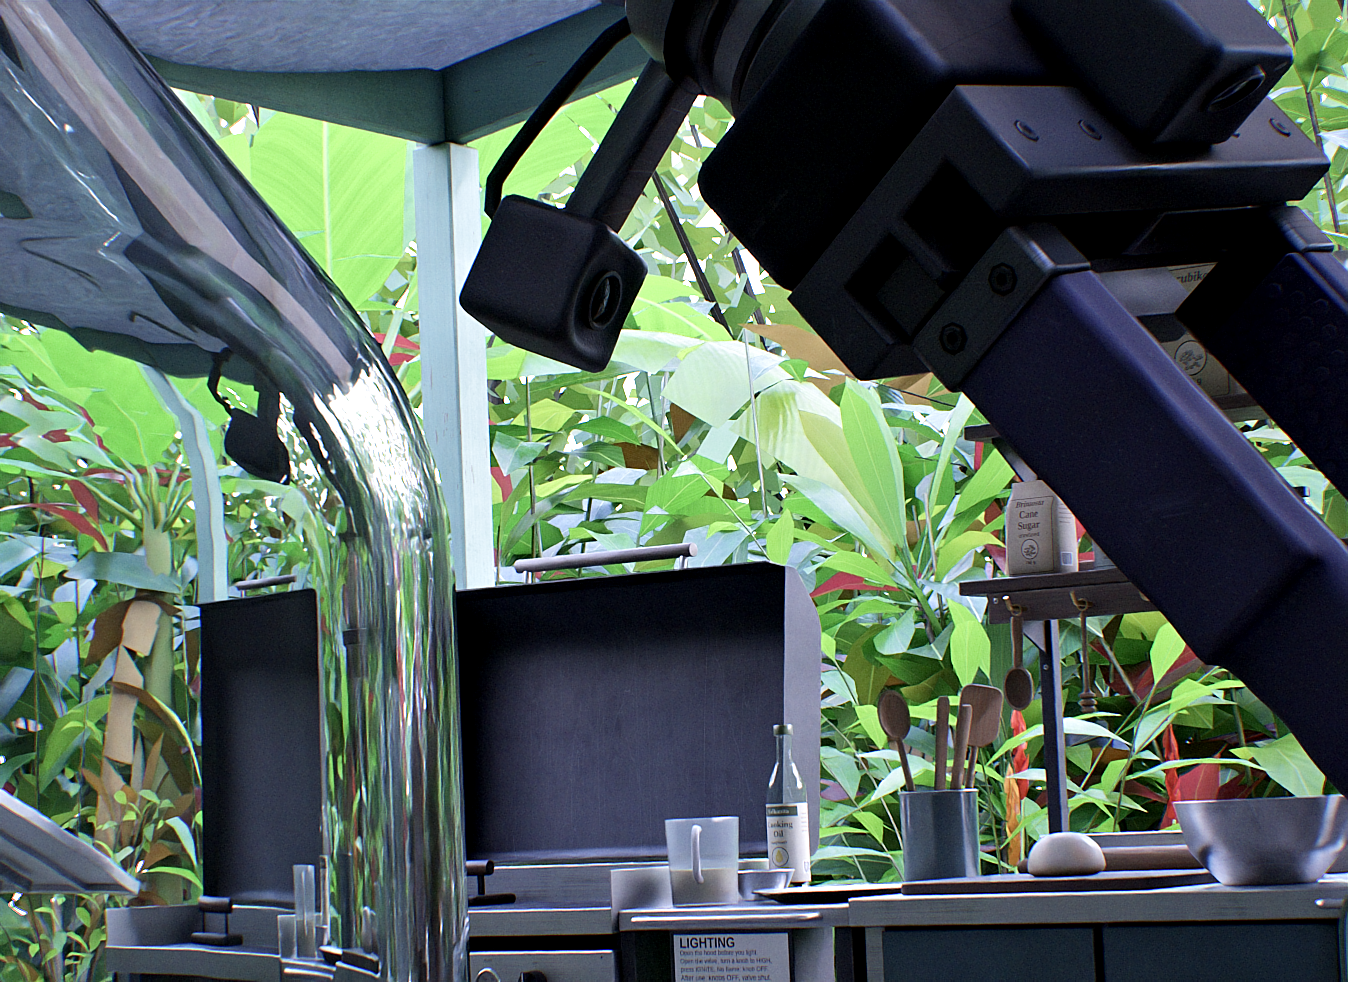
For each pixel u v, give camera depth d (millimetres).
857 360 514
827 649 8378
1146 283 591
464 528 5773
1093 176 509
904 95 504
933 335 509
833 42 510
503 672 5690
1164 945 4266
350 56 5545
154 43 5195
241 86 5420
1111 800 8106
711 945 4686
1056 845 4533
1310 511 490
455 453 5787
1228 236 575
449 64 5877
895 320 515
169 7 5043
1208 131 543
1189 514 488
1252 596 483
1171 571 491
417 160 5870
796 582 5267
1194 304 583
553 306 581
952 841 4865
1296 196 582
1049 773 4978
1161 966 4268
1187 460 487
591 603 5530
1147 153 528
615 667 5548
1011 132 499
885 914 4507
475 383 5833
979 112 498
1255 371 574
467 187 5864
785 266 520
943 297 509
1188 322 584
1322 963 4137
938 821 4867
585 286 586
